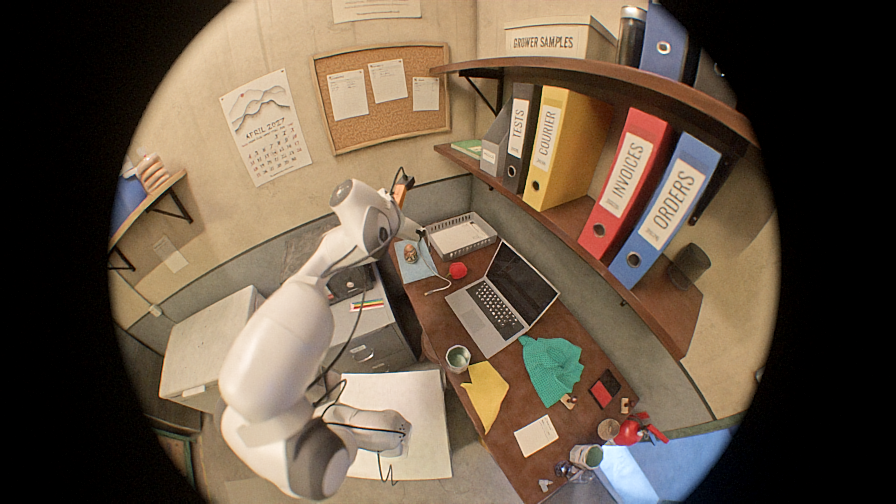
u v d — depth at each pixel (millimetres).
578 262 730
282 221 833
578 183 511
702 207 225
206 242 625
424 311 876
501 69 435
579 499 613
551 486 378
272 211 773
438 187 1166
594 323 726
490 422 552
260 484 595
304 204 847
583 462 363
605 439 430
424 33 540
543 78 504
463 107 876
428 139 932
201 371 481
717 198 200
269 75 400
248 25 204
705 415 221
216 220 611
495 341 755
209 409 582
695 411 265
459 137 994
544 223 504
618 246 411
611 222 322
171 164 323
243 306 752
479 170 687
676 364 372
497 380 648
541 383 637
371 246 372
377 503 709
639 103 290
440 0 433
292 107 540
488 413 582
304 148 680
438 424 670
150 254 394
